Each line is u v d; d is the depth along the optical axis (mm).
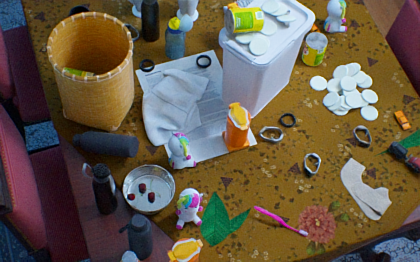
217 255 2162
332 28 2608
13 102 2658
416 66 2576
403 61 2646
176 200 2251
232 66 2242
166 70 2484
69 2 2652
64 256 2451
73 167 2294
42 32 2571
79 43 2323
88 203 2231
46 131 3253
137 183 2271
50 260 2454
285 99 2476
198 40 2591
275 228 2219
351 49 2608
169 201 2192
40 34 2565
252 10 2143
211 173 2308
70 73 2093
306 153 2367
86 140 2271
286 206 2261
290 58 2324
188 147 2246
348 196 2291
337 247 2196
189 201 2094
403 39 2628
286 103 2467
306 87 2507
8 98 2628
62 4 2645
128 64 2168
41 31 2572
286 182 2306
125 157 2322
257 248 2181
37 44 2539
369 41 2631
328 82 2513
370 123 2443
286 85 2507
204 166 2320
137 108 2424
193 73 2512
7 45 2897
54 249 2454
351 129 2426
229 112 2254
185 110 2374
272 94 2445
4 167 2129
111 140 2243
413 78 2607
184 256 1990
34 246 2308
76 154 2320
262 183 2299
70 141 2342
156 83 2481
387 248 3041
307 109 2459
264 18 2232
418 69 2568
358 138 2386
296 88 2503
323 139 2399
